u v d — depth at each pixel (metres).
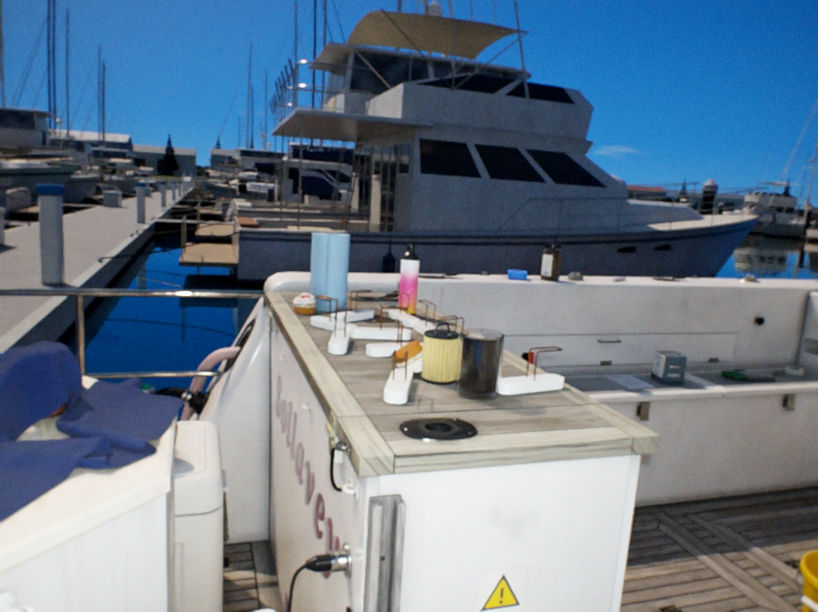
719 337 2.873
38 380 1.004
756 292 2.892
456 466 0.917
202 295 2.205
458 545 0.955
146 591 0.866
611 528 1.039
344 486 0.956
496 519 0.967
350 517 0.987
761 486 2.719
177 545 1.488
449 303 2.440
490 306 2.495
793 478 2.770
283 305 1.930
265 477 2.115
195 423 1.817
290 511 1.641
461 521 0.949
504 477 0.957
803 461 2.769
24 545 0.690
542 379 1.226
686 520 2.443
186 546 1.489
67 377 1.041
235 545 2.089
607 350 2.700
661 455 2.516
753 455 2.670
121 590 0.827
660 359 2.588
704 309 2.818
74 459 0.858
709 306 2.824
